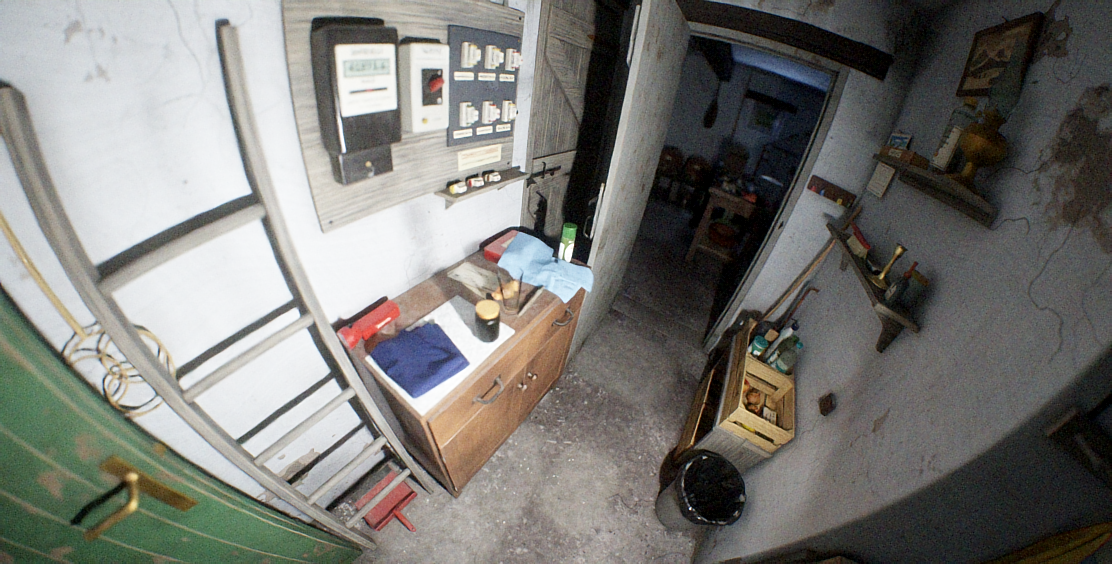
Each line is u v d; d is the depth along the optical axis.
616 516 1.164
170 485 0.263
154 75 0.219
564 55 1.041
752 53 2.449
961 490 0.224
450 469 0.897
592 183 1.849
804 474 0.709
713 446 1.136
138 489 0.200
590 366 1.854
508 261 1.081
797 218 1.286
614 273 1.780
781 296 1.517
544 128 1.217
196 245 0.349
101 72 0.146
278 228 0.456
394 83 0.507
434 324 0.845
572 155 1.479
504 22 0.719
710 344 1.970
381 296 0.892
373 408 0.780
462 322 0.881
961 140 0.306
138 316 0.326
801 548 0.553
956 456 0.242
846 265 1.007
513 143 1.042
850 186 1.039
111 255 0.259
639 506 1.201
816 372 0.957
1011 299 0.212
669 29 0.864
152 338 0.337
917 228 0.576
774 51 0.988
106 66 0.148
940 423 0.314
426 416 0.646
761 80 3.256
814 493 0.611
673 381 1.805
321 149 0.530
